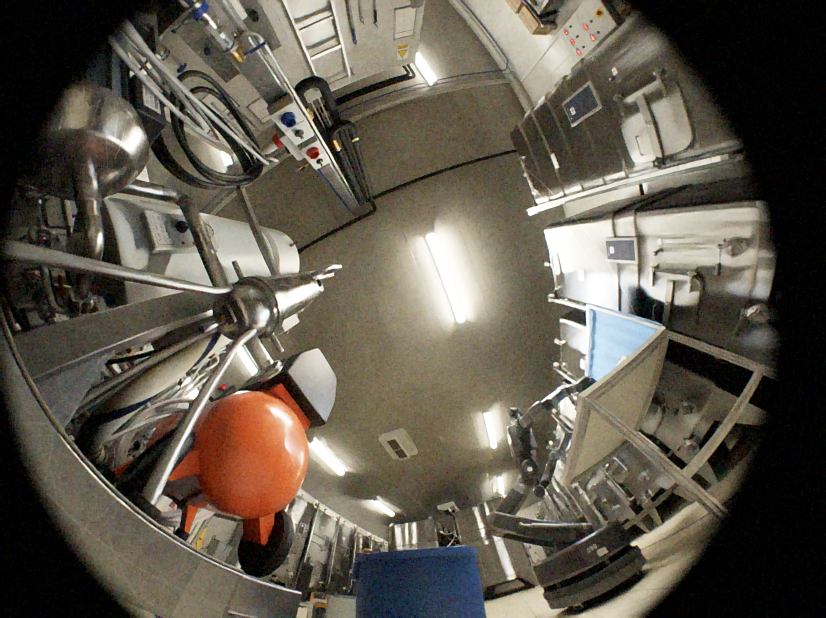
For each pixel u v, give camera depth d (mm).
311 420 458
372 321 2945
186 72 130
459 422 3570
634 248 726
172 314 202
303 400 438
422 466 4037
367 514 5079
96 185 69
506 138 2082
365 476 4195
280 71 345
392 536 3451
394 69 1777
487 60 1620
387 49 1027
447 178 2332
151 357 155
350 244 2622
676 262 483
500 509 715
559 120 784
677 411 520
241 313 246
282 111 492
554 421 3720
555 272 1620
